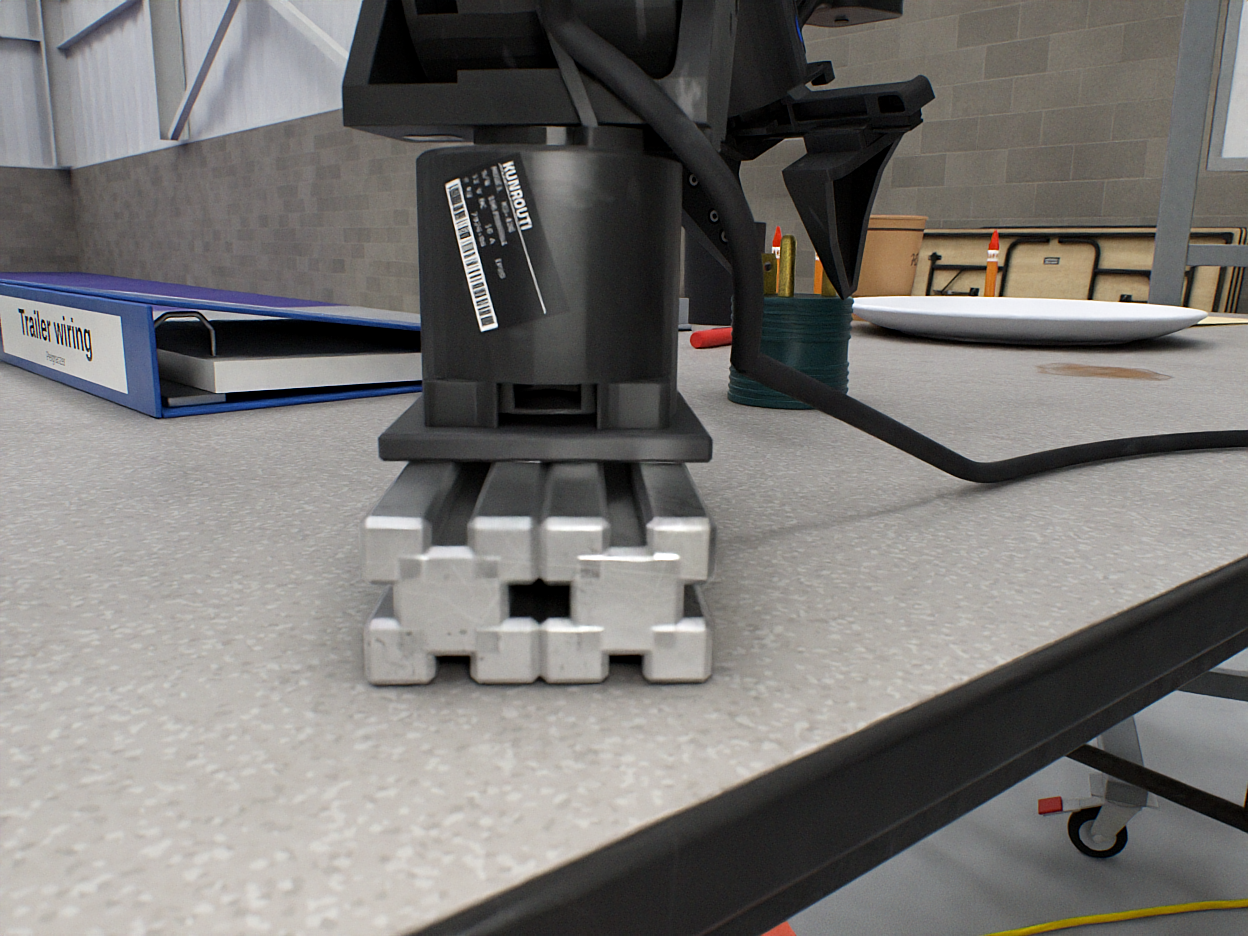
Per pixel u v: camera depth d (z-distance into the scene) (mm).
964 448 384
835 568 237
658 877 129
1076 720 199
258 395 474
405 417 223
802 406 470
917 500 303
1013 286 5596
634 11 211
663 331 220
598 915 123
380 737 153
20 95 23644
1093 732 281
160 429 399
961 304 1045
